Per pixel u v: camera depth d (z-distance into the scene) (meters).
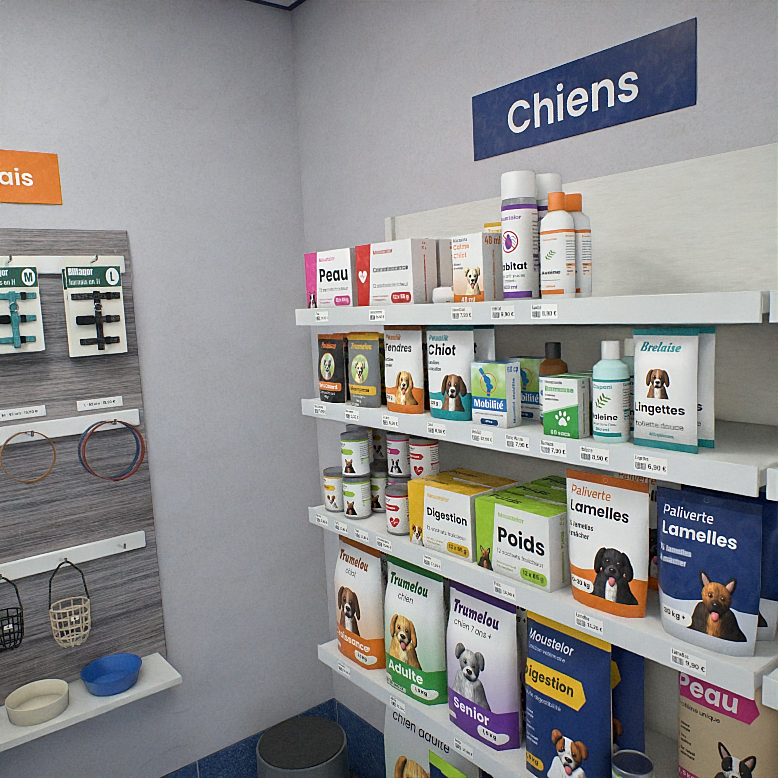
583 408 1.233
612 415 1.174
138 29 2.110
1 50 1.894
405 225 1.993
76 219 2.040
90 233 2.048
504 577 1.404
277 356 2.478
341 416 1.763
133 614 2.204
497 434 1.350
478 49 1.780
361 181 2.218
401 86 2.021
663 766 1.422
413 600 1.689
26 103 1.940
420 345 1.562
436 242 1.579
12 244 1.926
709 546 1.080
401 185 2.071
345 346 1.874
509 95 1.715
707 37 1.334
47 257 1.969
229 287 2.348
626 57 1.464
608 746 1.309
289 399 2.520
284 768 2.158
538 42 1.636
